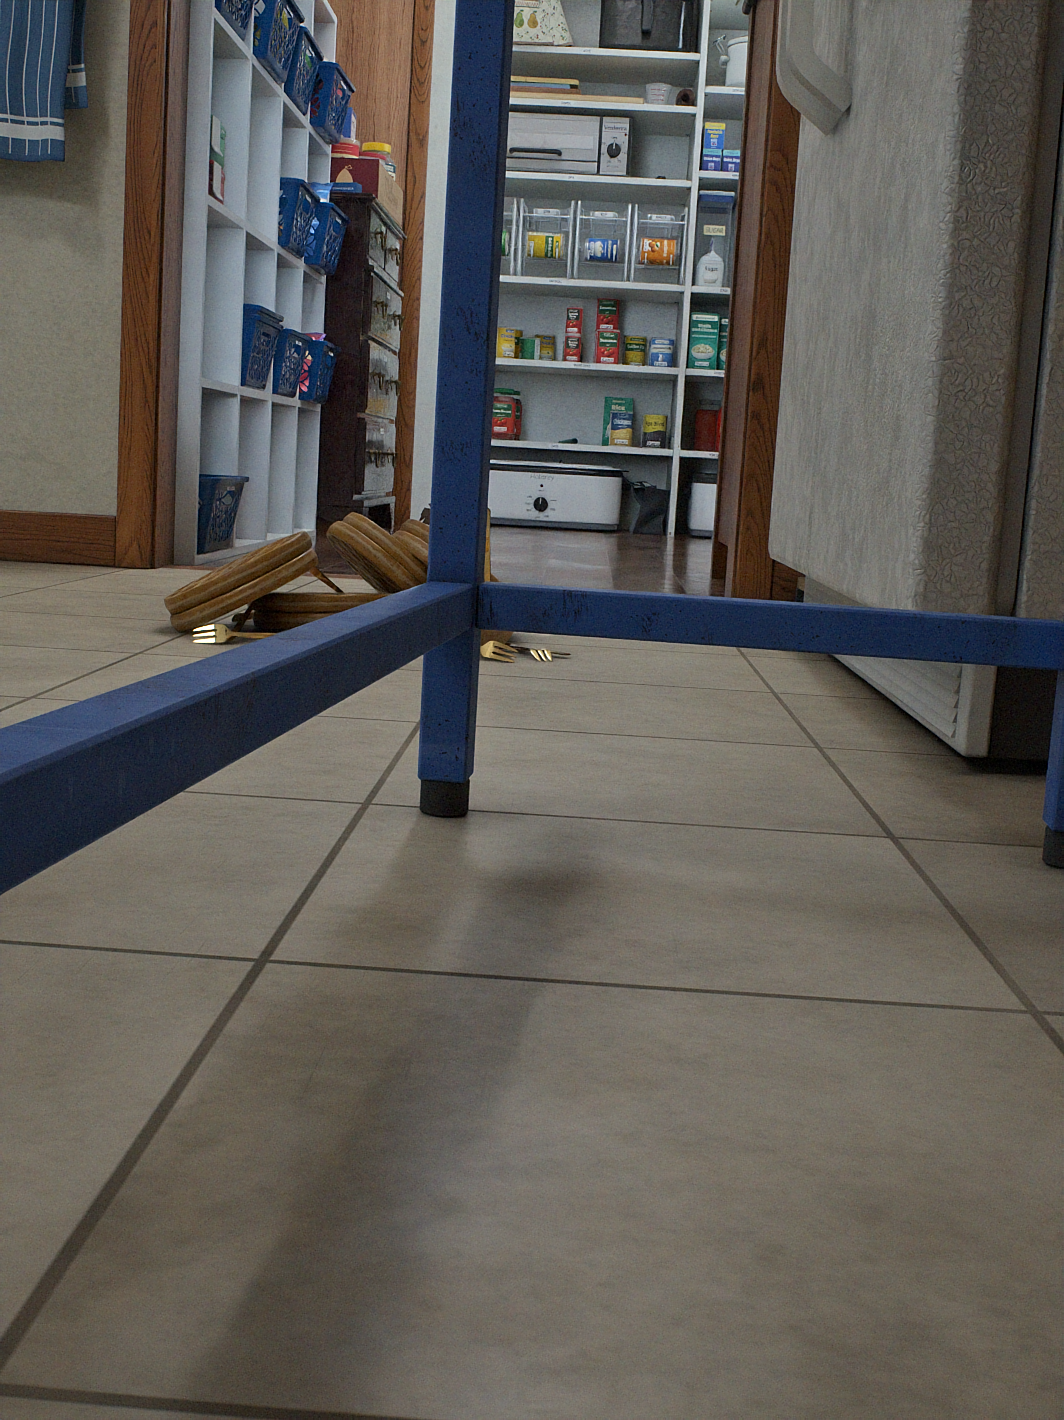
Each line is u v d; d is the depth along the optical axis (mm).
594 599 888
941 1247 430
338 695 598
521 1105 511
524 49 4973
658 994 628
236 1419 335
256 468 3316
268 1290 388
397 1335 372
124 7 2488
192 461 2714
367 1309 382
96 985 600
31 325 2568
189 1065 528
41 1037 544
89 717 393
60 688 1310
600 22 5024
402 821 902
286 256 3366
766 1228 436
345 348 3910
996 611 1147
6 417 2592
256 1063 533
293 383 3485
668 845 881
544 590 891
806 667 1758
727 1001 624
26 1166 447
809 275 1768
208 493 2759
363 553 1796
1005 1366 372
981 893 813
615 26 4985
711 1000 624
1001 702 1149
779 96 2450
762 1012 613
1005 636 861
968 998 644
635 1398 351
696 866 837
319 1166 459
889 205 1292
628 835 899
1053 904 799
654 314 5440
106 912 694
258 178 3229
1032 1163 487
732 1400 352
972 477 1119
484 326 873
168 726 415
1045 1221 448
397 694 1384
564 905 748
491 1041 566
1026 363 1115
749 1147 488
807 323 1761
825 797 1039
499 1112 505
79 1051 534
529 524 5194
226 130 2924
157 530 2618
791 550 1783
